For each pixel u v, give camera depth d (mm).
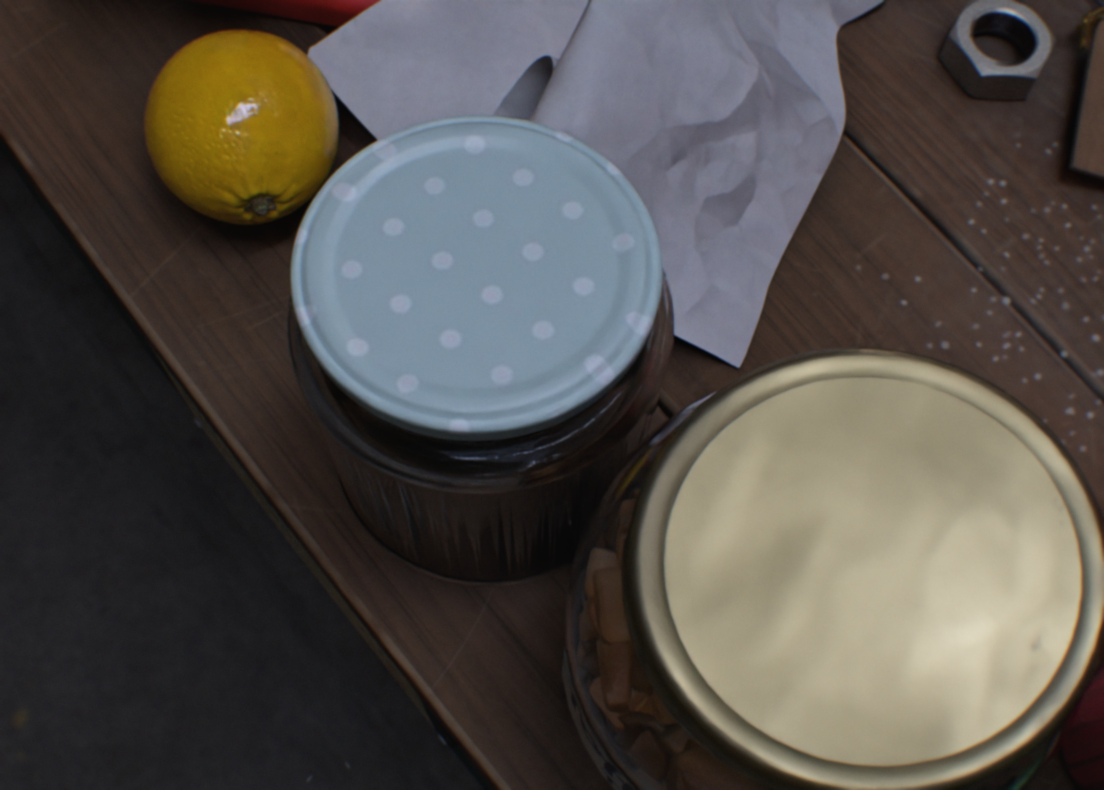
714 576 333
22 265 1512
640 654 335
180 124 479
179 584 1396
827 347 514
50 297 1499
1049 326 517
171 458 1440
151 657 1371
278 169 484
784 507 339
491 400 342
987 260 526
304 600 1392
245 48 485
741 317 513
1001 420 347
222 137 475
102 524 1416
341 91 523
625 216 359
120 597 1391
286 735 1348
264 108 478
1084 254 528
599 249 357
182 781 1331
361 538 489
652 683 335
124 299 519
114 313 1493
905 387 350
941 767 318
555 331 349
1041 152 542
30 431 1448
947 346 514
